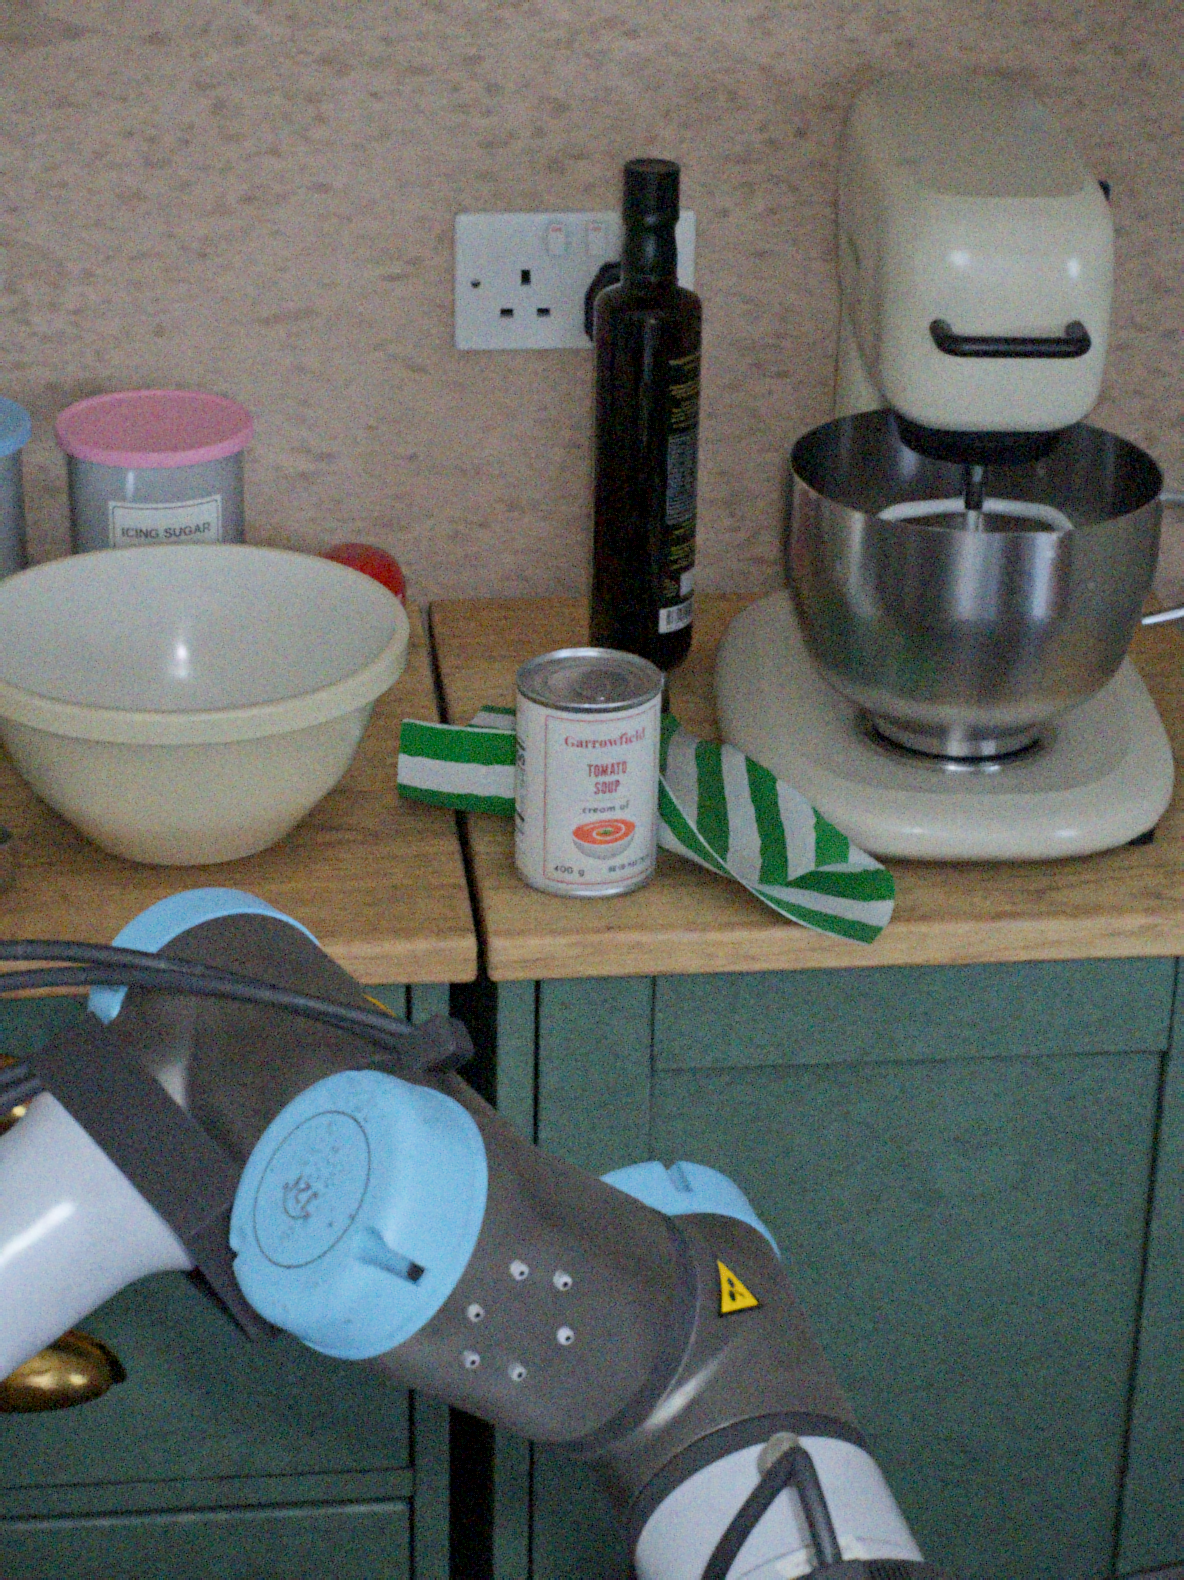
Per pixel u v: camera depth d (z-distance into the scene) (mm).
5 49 2043
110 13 2041
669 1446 823
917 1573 787
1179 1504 2024
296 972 879
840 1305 1950
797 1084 1887
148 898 1820
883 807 1856
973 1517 2022
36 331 2117
